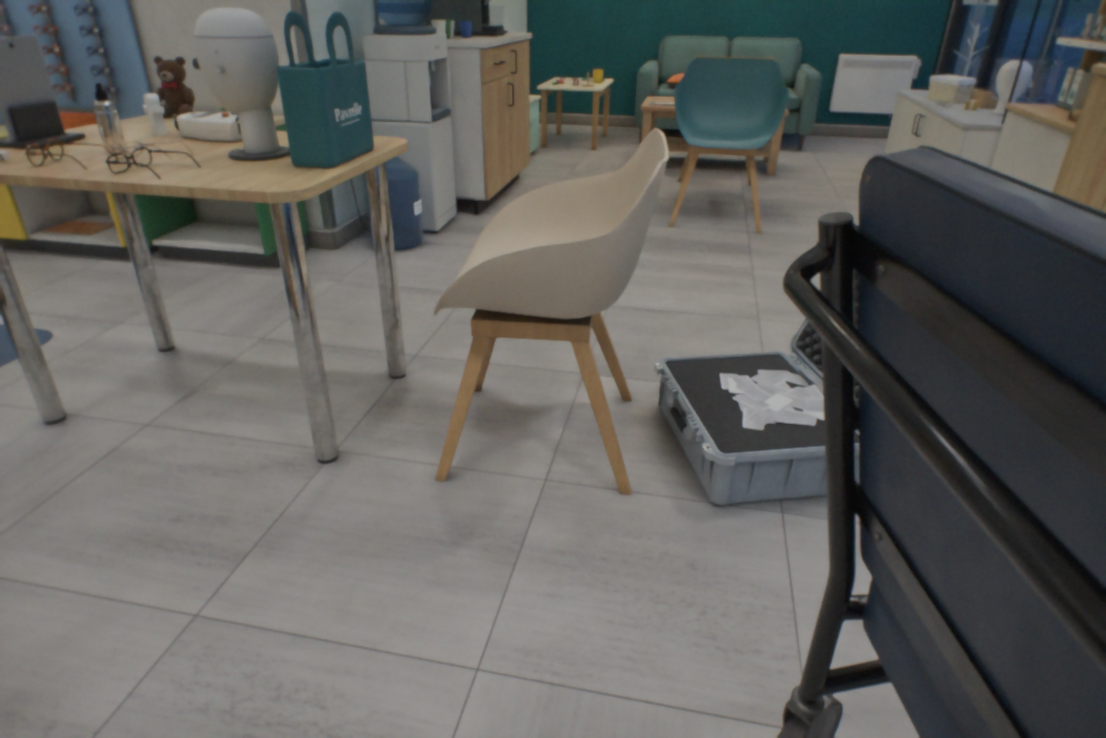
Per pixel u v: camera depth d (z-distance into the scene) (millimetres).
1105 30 3079
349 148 1722
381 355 2434
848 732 1200
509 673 1299
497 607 1438
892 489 698
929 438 426
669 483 1809
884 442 694
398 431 2013
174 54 3148
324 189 1558
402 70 3303
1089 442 382
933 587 645
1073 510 416
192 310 2763
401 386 2243
